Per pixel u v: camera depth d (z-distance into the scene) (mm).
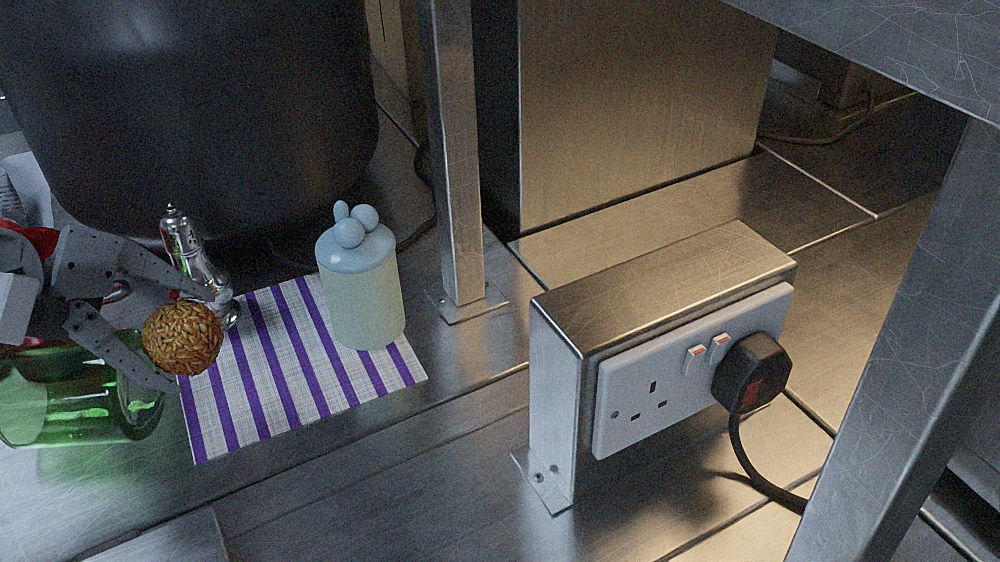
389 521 517
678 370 466
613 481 531
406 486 538
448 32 516
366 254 586
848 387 599
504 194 763
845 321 656
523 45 635
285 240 763
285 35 617
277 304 687
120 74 578
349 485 542
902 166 843
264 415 588
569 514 518
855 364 618
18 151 911
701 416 540
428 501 529
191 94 599
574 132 719
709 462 548
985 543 495
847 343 636
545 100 680
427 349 642
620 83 712
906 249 730
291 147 670
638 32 687
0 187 746
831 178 827
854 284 693
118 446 571
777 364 473
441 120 555
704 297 461
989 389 251
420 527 513
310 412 590
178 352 496
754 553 493
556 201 760
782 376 486
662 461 550
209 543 470
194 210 663
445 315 668
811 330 649
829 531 311
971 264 214
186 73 588
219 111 616
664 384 468
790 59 973
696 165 834
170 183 643
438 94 542
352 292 596
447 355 636
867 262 717
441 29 512
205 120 615
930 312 232
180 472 552
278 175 676
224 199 664
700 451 556
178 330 495
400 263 731
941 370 235
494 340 648
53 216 805
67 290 454
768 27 766
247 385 613
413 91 980
